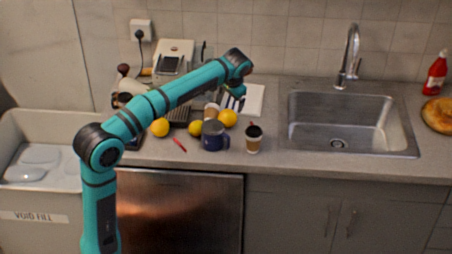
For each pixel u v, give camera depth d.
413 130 2.035
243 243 2.251
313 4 2.082
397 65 2.240
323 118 2.302
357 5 2.069
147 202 2.057
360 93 2.216
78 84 2.461
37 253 2.454
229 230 2.134
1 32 2.301
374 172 1.853
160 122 1.941
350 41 2.092
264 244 2.244
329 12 2.099
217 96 2.192
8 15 2.240
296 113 2.297
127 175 1.961
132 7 2.155
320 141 2.232
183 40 2.063
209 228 2.136
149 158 1.896
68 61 2.377
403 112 2.118
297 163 1.884
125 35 2.248
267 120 2.073
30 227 2.310
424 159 1.908
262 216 2.120
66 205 2.178
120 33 2.243
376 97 2.215
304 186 1.982
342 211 2.061
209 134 1.867
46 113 2.500
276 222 2.138
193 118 2.077
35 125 2.555
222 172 1.934
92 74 2.416
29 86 2.493
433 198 1.970
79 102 2.535
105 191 1.525
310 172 1.873
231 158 1.901
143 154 1.912
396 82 2.287
